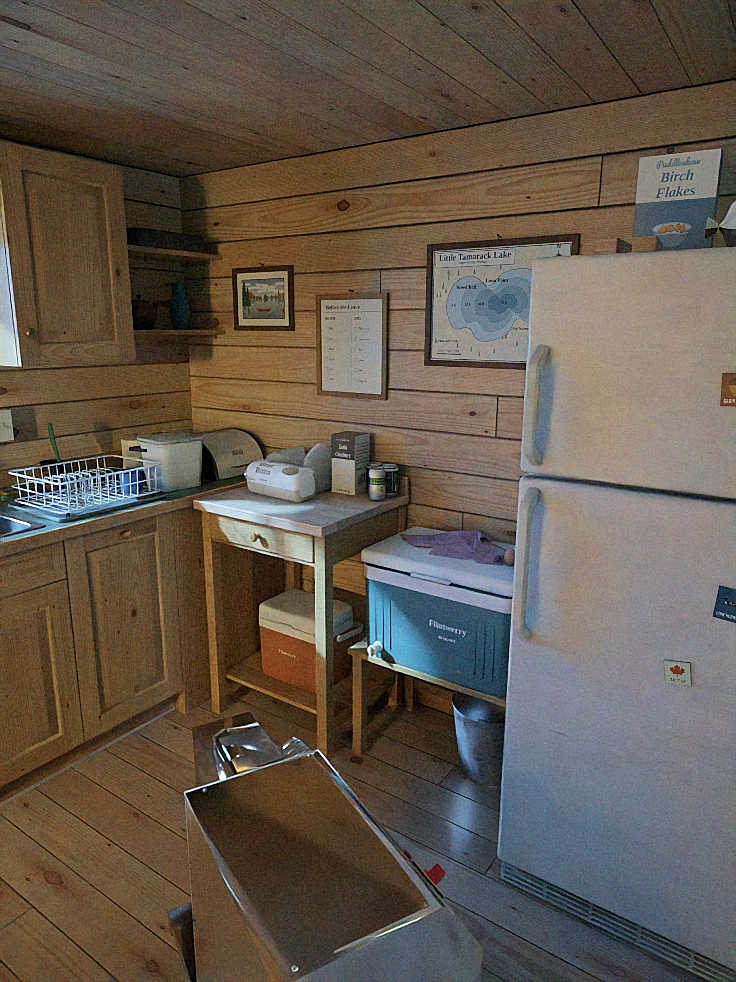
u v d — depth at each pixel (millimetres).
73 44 1629
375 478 2519
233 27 1532
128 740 2590
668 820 1574
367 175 2519
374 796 2288
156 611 2578
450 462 2547
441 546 2296
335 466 2661
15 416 2613
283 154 2660
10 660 2123
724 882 1527
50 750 2282
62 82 1884
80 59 1720
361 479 2666
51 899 1871
